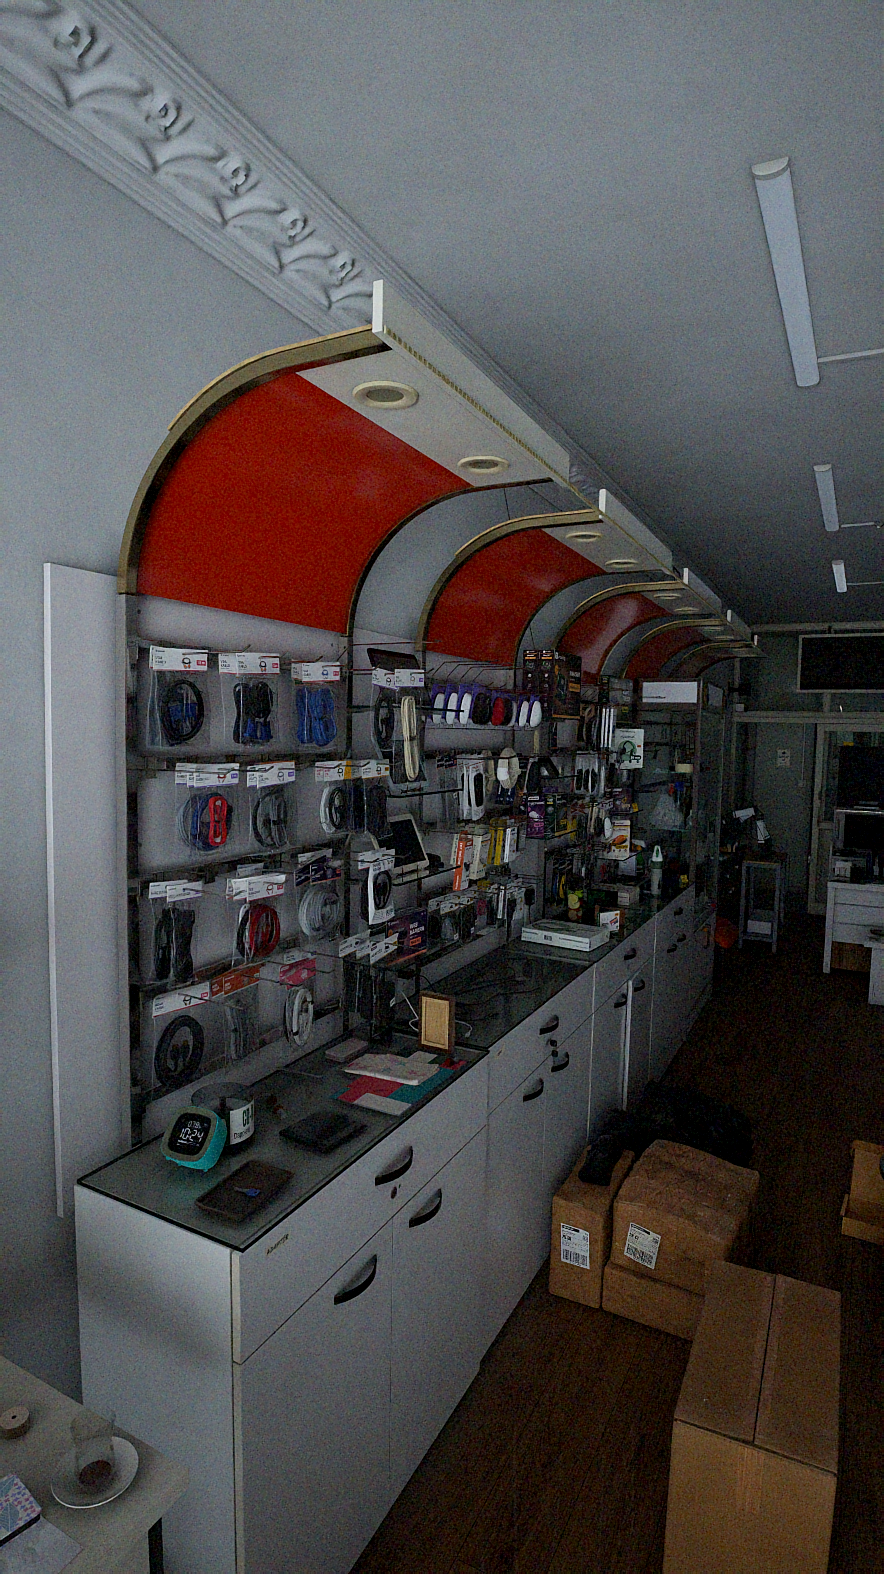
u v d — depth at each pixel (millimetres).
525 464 1852
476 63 1438
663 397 2911
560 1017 2773
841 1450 2051
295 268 1947
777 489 3956
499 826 3005
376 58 1431
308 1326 1513
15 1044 1455
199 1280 1373
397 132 1620
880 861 6408
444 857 2885
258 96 1525
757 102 1507
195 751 1790
